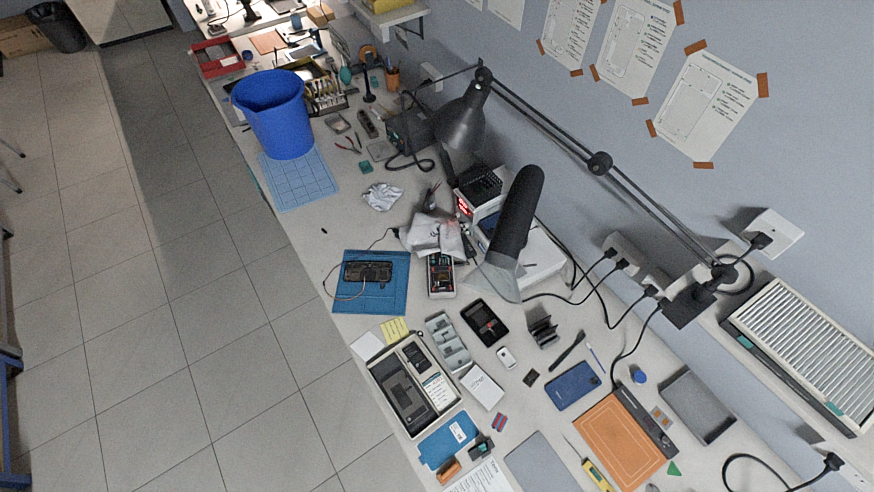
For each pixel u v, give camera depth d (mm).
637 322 1303
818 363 736
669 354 1244
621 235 1213
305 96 1557
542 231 1406
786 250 831
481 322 1287
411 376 1197
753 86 747
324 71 2025
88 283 2245
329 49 2202
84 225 2475
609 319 1309
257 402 1892
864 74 616
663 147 962
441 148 1329
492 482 1046
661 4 818
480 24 1324
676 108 891
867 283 737
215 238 2424
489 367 1217
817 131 697
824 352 751
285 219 1534
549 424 1128
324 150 1750
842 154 682
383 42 1934
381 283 1375
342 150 1750
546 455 1081
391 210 1562
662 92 902
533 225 1421
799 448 1024
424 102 1935
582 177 1245
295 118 1583
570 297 1353
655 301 1222
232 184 2673
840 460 896
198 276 2275
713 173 887
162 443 1791
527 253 1353
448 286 1334
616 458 1076
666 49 851
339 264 1415
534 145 1373
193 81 3319
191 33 3741
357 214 1549
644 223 1119
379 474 1728
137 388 1925
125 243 2399
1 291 2100
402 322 1298
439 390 1173
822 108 677
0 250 2252
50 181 2679
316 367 1987
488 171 1393
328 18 2344
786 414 1011
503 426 1124
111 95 3207
